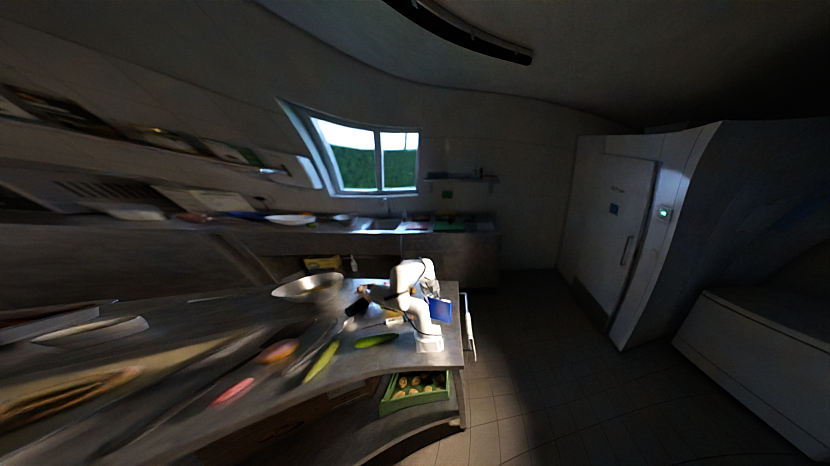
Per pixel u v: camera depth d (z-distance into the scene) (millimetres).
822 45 1524
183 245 1816
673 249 1555
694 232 1564
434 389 1238
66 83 1928
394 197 2587
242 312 1006
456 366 851
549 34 1181
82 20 1855
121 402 766
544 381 1669
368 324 951
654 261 1688
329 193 2315
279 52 1911
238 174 2140
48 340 905
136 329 956
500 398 1464
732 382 1673
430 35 1366
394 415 1098
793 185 1600
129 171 2091
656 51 1273
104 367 857
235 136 2044
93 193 1890
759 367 1553
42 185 1817
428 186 2685
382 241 2200
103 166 2074
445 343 965
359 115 2102
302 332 882
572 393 1552
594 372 1772
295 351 817
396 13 1305
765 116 2363
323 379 722
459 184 2798
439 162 2600
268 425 1026
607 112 2578
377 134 2288
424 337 873
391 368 765
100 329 923
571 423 1324
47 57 1894
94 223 1763
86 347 931
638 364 1849
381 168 2469
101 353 905
